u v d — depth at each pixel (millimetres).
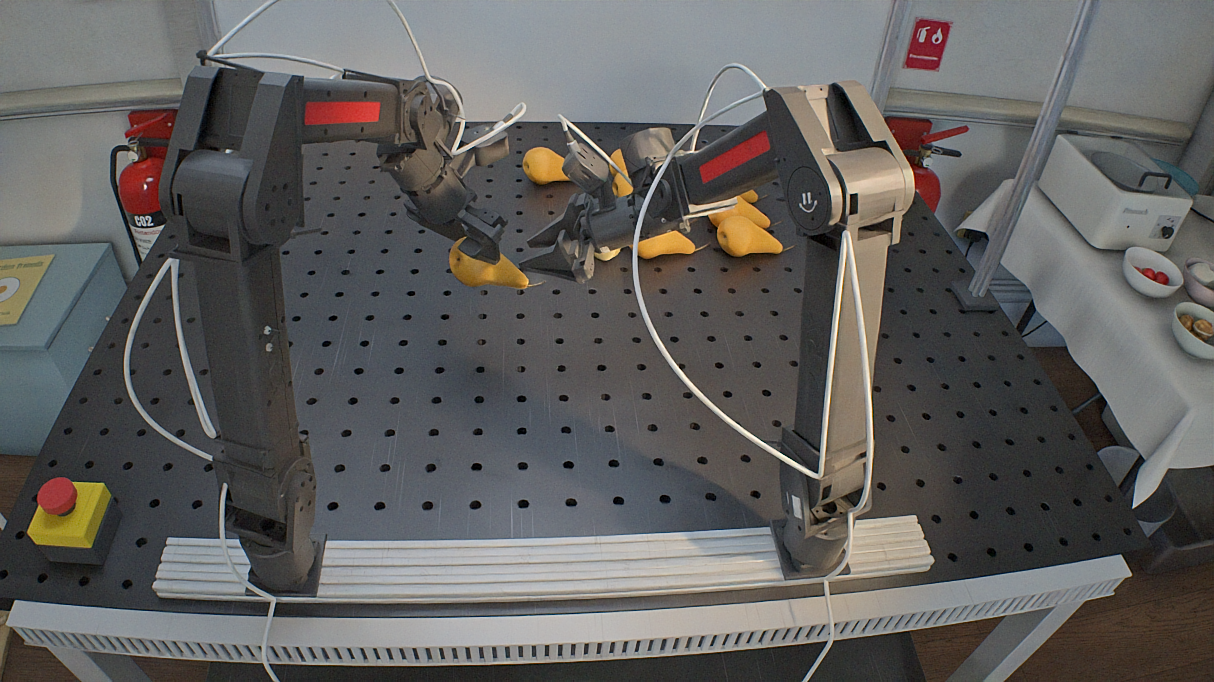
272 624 669
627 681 1256
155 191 1593
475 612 694
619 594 710
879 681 1262
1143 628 1567
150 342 942
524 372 943
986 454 873
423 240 1145
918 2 1614
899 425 905
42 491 659
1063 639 1558
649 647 710
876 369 980
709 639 703
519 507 804
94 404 852
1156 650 1519
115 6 1479
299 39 1311
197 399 562
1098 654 1523
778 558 732
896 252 1203
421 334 985
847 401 624
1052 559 757
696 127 682
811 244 590
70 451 795
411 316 1013
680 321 1033
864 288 581
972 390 958
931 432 898
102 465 785
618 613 705
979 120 1804
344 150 1349
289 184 512
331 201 1217
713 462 849
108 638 644
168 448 813
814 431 644
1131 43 1682
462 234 943
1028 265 1598
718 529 781
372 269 1084
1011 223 1012
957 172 1928
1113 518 799
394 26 1315
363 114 626
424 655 682
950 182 1948
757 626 700
